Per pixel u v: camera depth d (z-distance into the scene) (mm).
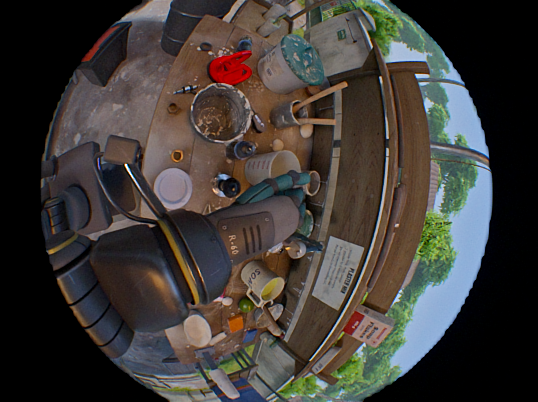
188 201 371
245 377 735
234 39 340
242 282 522
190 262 62
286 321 659
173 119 309
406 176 337
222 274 74
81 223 194
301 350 531
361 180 469
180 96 304
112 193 584
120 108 648
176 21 408
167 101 287
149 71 699
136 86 677
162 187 319
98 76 314
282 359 1440
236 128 375
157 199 81
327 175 586
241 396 412
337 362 353
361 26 795
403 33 3614
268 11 581
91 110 465
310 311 558
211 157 393
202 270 62
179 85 293
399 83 308
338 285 484
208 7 362
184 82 299
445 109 5705
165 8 417
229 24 307
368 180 447
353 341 351
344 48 1096
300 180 155
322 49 1351
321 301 527
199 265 62
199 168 376
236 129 374
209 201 409
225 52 339
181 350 362
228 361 1670
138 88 694
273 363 1560
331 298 494
